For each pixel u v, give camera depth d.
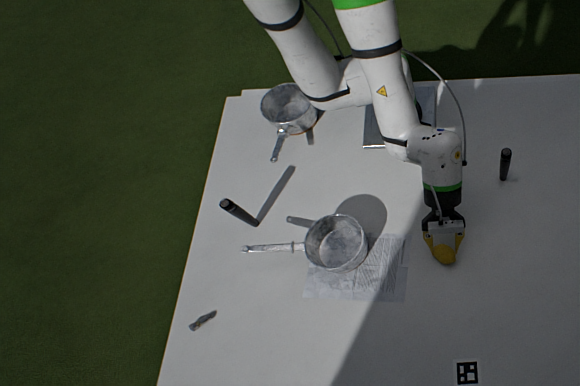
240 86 2.426
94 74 2.482
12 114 2.369
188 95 2.405
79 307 1.907
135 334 1.853
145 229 2.062
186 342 1.025
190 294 1.074
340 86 1.033
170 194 2.140
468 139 1.255
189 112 2.354
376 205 1.170
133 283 1.949
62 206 2.122
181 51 2.546
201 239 1.136
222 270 1.099
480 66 2.457
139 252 2.012
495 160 1.223
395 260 1.102
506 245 1.114
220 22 2.643
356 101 1.072
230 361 1.004
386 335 1.023
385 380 0.981
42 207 2.122
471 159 1.226
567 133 1.258
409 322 1.035
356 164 1.226
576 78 1.348
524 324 1.029
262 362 1.002
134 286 1.943
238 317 1.048
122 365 1.799
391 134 0.921
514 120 1.281
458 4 2.673
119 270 1.977
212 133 2.292
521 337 1.016
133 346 1.832
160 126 2.318
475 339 1.016
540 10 2.639
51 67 2.510
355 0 0.717
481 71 2.442
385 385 0.977
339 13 0.747
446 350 1.006
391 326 1.032
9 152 2.263
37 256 2.013
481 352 1.003
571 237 1.120
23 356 1.822
